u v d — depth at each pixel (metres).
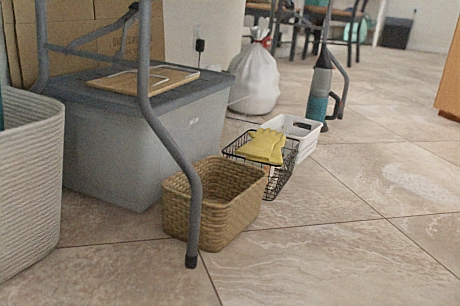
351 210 1.355
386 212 1.364
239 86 2.131
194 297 0.924
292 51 3.837
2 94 1.085
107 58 0.956
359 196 1.452
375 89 3.089
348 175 1.609
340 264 1.083
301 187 1.476
